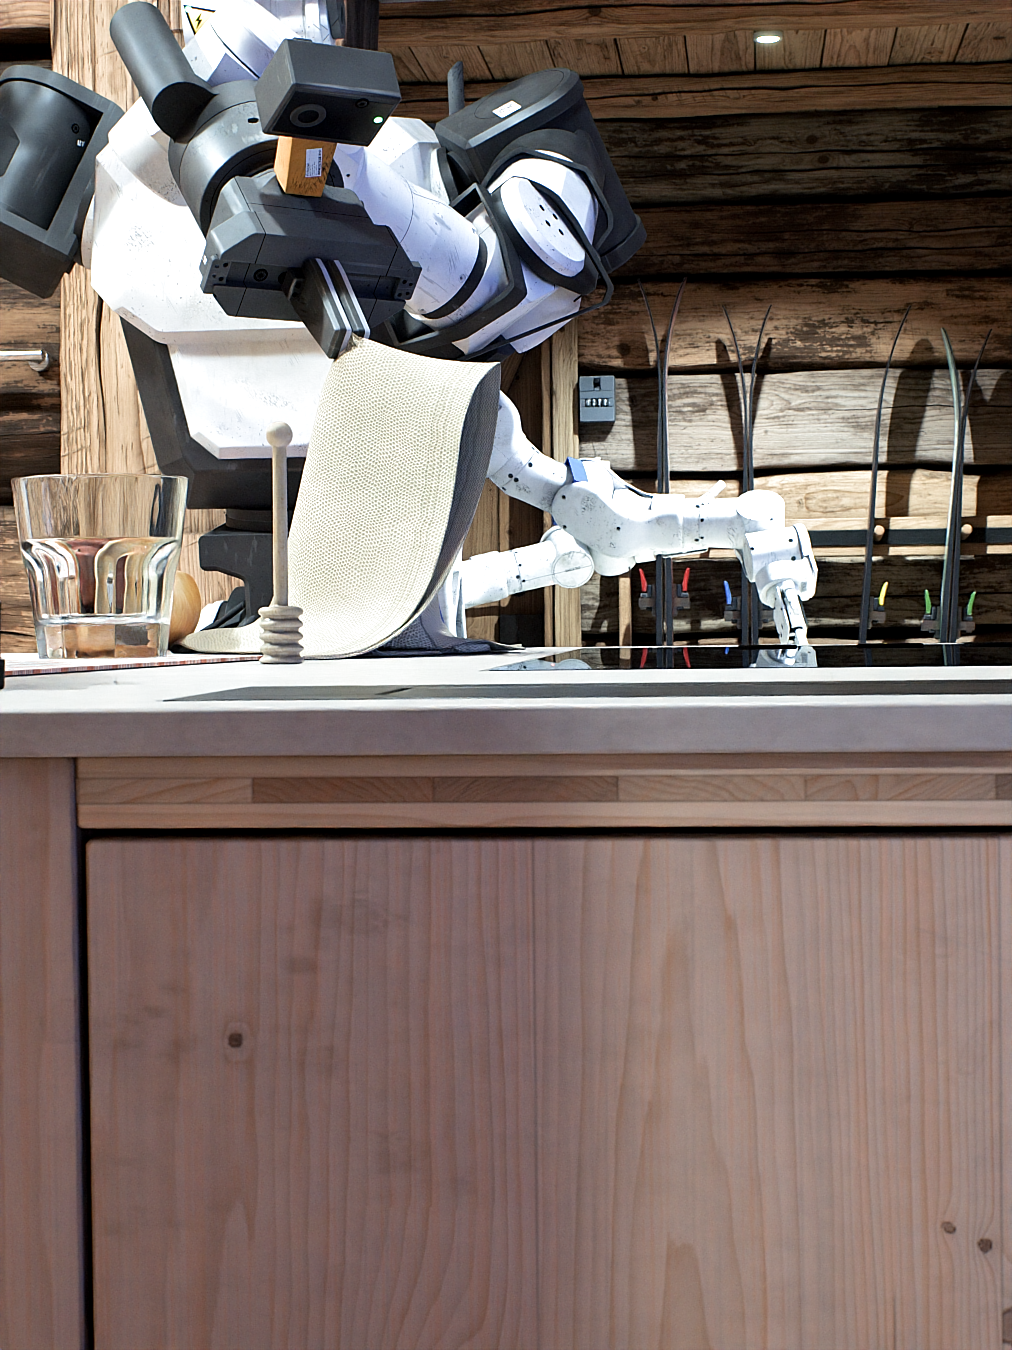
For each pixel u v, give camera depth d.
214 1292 0.613
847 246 6.395
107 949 0.614
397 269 1.366
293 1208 0.611
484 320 1.608
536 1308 0.605
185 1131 0.613
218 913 0.611
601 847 0.600
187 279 1.855
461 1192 0.606
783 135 6.412
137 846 0.612
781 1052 0.597
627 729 0.583
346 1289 0.610
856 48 5.688
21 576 2.712
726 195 6.444
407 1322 0.608
